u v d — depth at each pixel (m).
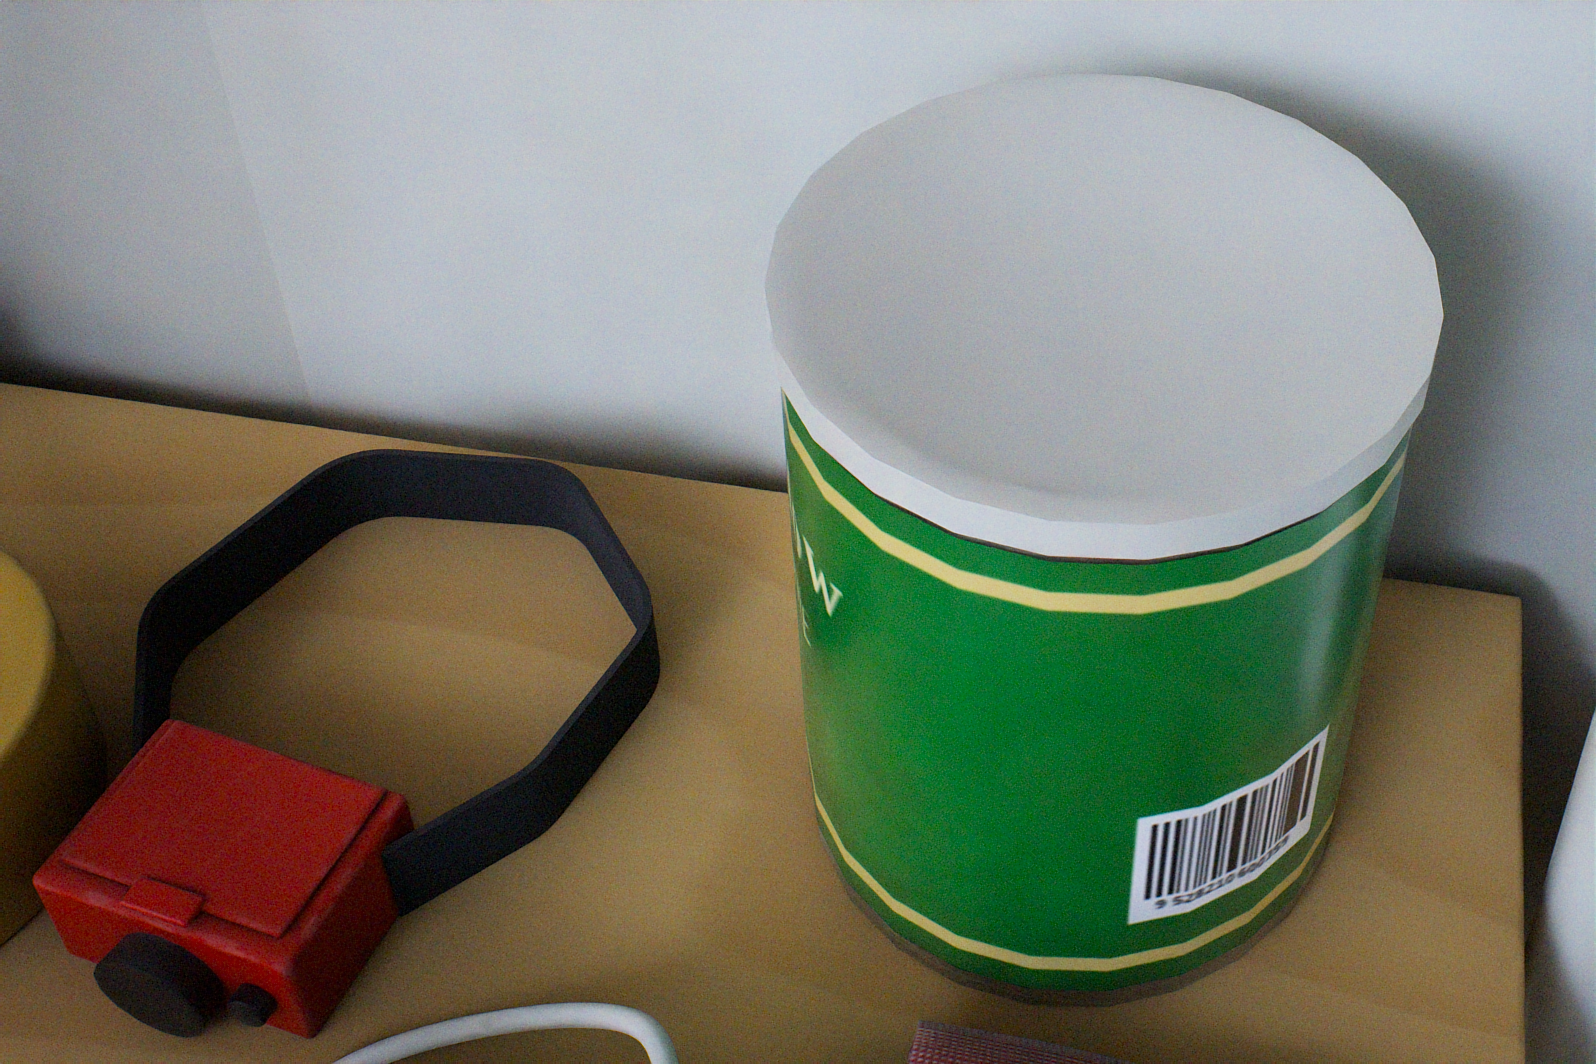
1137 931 0.442
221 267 0.573
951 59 0.497
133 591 0.530
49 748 0.453
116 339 0.597
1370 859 0.494
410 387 0.594
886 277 0.402
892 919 0.460
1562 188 0.498
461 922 0.466
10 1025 0.440
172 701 0.506
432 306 0.572
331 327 0.583
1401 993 0.467
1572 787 0.479
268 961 0.424
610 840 0.484
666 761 0.502
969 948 0.450
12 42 0.531
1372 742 0.520
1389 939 0.478
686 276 0.553
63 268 0.581
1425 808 0.506
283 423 0.579
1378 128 0.494
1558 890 0.490
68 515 0.548
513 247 0.554
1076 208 0.422
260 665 0.515
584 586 0.541
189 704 0.505
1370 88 0.487
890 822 0.436
